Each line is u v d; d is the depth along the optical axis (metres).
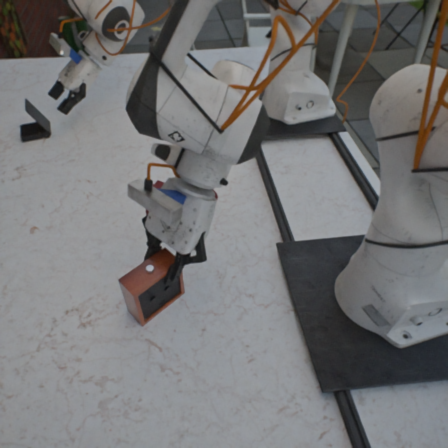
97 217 0.867
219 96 0.448
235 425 0.561
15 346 0.652
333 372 0.588
